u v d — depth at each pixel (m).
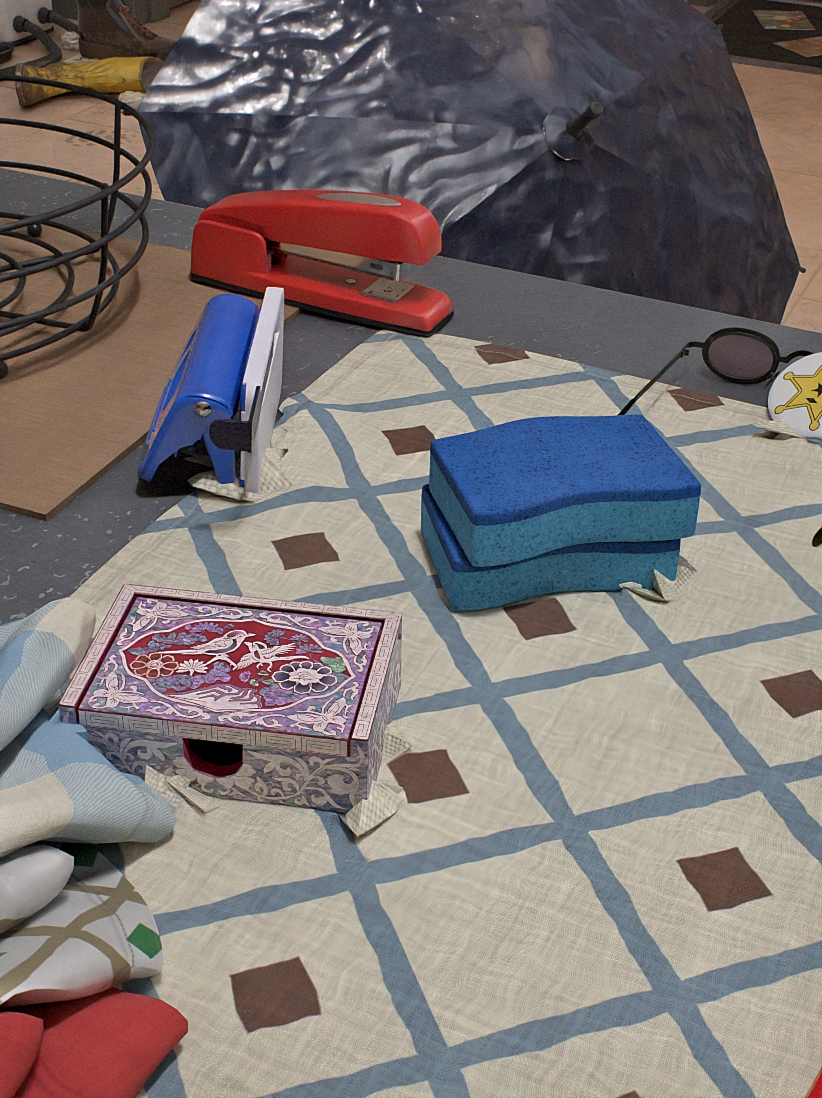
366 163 1.959
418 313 0.859
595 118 1.914
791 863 0.522
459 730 0.576
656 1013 0.467
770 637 0.630
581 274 2.018
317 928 0.494
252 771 0.533
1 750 0.524
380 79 1.984
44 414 0.774
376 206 0.845
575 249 2.006
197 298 0.896
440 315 0.871
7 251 0.950
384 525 0.697
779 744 0.574
